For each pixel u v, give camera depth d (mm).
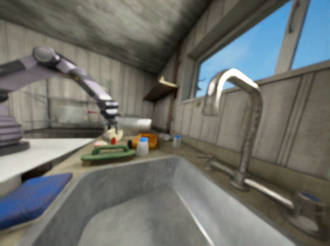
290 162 259
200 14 632
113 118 387
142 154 407
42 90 952
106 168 286
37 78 341
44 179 190
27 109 925
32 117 950
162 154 440
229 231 203
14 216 122
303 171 239
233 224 198
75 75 318
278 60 359
